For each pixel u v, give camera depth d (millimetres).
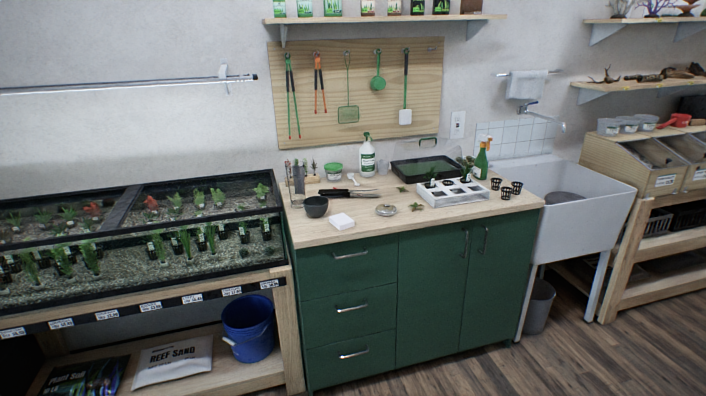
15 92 1226
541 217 1745
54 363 1865
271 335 1870
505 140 2225
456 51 1932
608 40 2164
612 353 2016
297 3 1524
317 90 1795
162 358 1806
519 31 1987
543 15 1990
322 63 1753
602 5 2065
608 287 2126
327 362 1698
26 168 1596
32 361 1812
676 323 2204
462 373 1920
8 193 1613
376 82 1795
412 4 1653
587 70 2203
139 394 1699
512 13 1937
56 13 1426
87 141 1621
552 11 1996
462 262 1693
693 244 2212
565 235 1828
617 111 2388
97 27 1478
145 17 1508
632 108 2414
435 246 1612
